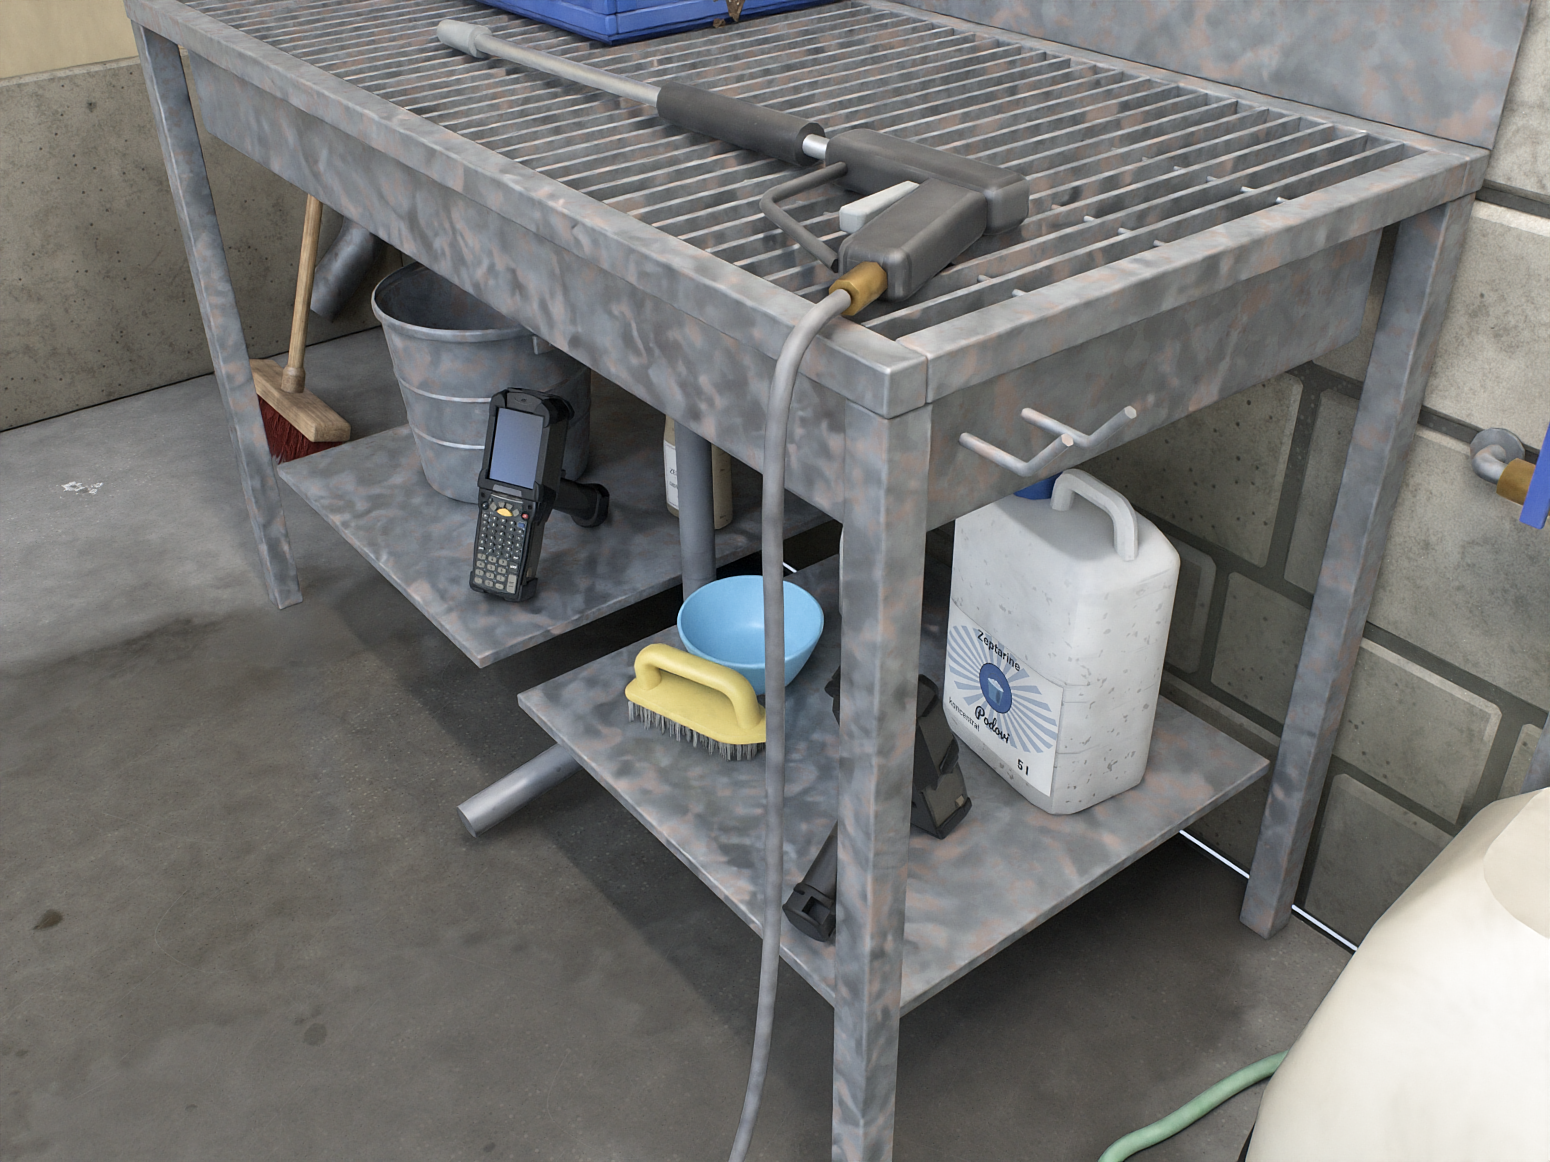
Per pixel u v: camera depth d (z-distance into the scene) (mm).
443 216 1242
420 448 1833
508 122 1167
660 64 1333
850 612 890
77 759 1764
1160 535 1247
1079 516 1272
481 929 1527
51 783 1728
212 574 2101
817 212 1007
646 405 2051
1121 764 1340
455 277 1267
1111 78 1268
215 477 2338
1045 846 1312
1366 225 1011
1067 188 1019
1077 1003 1436
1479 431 1186
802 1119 1330
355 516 1809
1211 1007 1430
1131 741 1331
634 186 1049
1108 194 1006
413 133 1144
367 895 1570
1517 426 1151
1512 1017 798
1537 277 1097
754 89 1262
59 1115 1344
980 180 920
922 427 816
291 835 1649
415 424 1804
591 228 971
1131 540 1214
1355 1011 849
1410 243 1110
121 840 1645
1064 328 853
